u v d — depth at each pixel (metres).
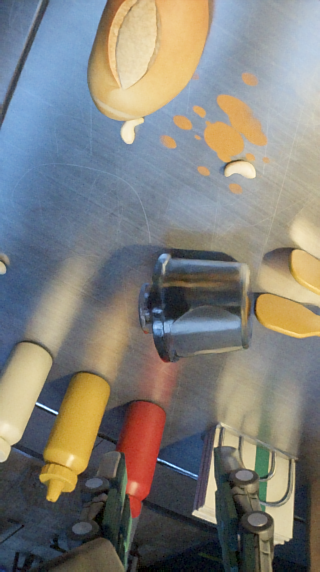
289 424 0.672
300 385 0.611
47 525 3.844
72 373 0.686
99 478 0.241
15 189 0.493
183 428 0.726
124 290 0.559
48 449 0.592
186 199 0.464
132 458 0.625
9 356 0.646
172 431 0.737
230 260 0.502
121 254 0.524
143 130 0.425
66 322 0.615
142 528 3.460
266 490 0.675
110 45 0.326
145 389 0.677
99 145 0.442
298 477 0.766
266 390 0.630
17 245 0.544
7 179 0.486
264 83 0.377
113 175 0.461
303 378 0.602
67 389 0.667
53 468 0.574
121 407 0.719
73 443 0.595
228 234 0.481
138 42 0.317
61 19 0.370
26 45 0.391
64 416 0.622
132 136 0.421
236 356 0.597
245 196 0.449
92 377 0.667
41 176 0.476
